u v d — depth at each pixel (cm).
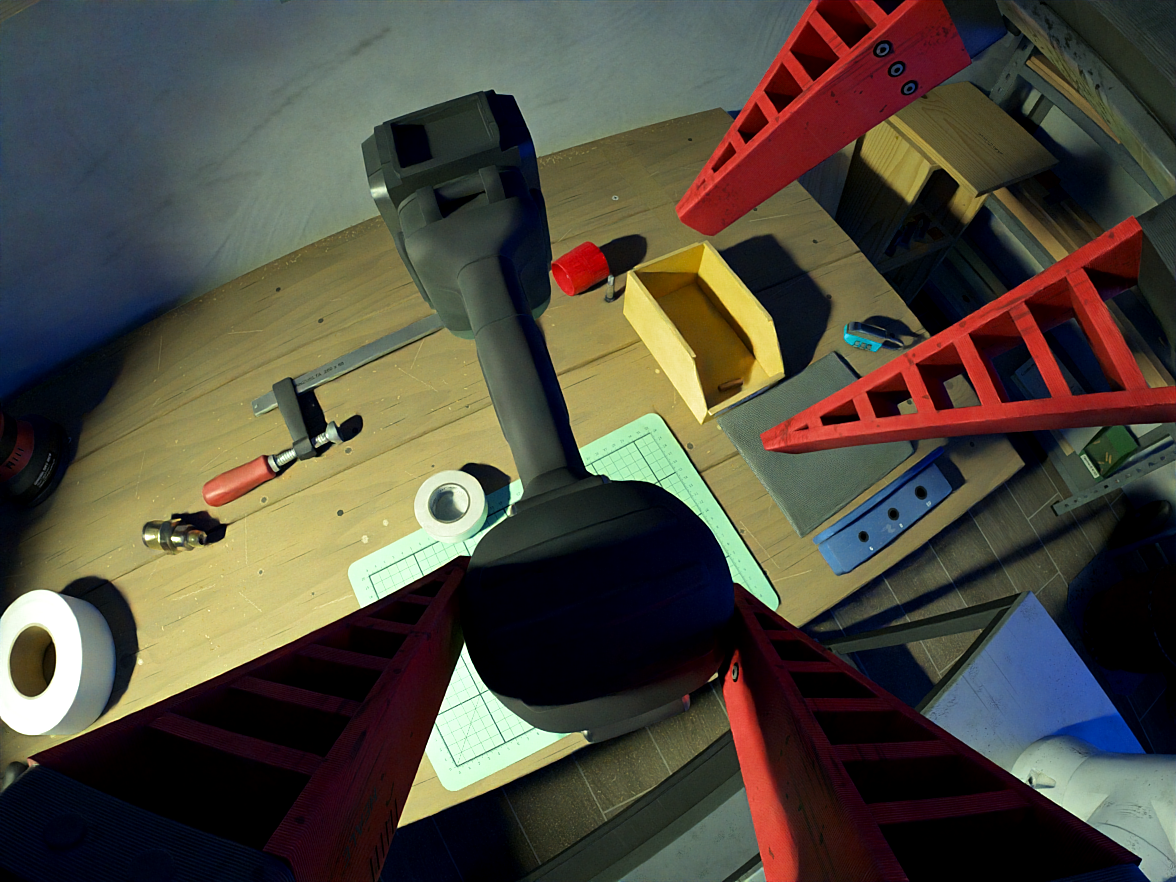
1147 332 103.9
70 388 63.4
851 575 53.8
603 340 65.1
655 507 11.3
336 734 6.6
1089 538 133.4
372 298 67.9
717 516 56.3
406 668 7.9
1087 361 138.7
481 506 54.6
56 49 37.6
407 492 57.7
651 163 77.7
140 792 5.3
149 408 62.0
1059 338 145.7
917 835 5.2
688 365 56.8
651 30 70.2
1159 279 7.1
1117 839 29.2
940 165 94.6
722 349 64.3
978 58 101.6
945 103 101.7
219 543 55.2
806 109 12.4
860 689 8.3
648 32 70.3
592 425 60.7
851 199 119.6
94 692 45.4
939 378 11.3
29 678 45.5
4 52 34.7
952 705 49.9
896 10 10.1
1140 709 112.0
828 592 53.2
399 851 106.5
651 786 113.2
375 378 63.2
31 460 54.0
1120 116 7.5
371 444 59.9
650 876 79.9
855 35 12.8
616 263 69.8
